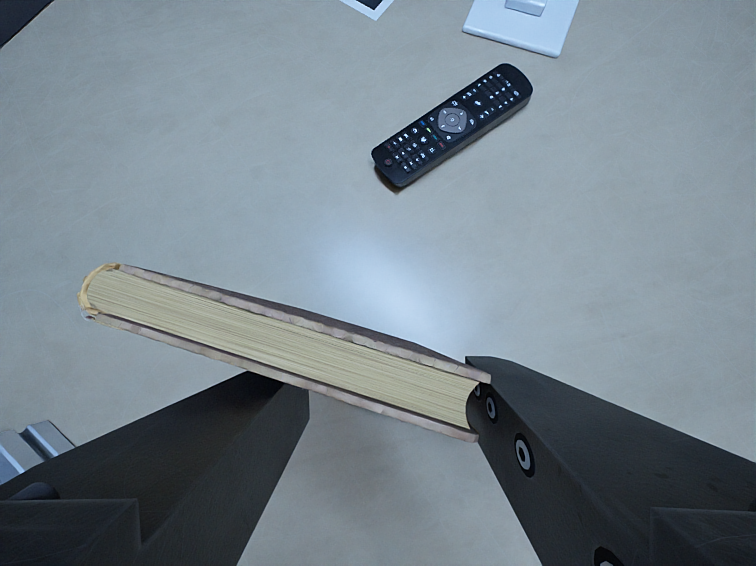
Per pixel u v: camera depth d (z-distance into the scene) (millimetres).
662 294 258
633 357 249
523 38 308
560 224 274
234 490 54
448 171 290
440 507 233
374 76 315
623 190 278
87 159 309
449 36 321
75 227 294
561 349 253
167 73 327
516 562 224
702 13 313
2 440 222
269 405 70
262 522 236
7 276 287
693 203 273
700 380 243
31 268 288
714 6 314
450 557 226
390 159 267
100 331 272
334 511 236
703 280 259
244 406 68
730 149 282
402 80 312
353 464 242
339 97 311
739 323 251
